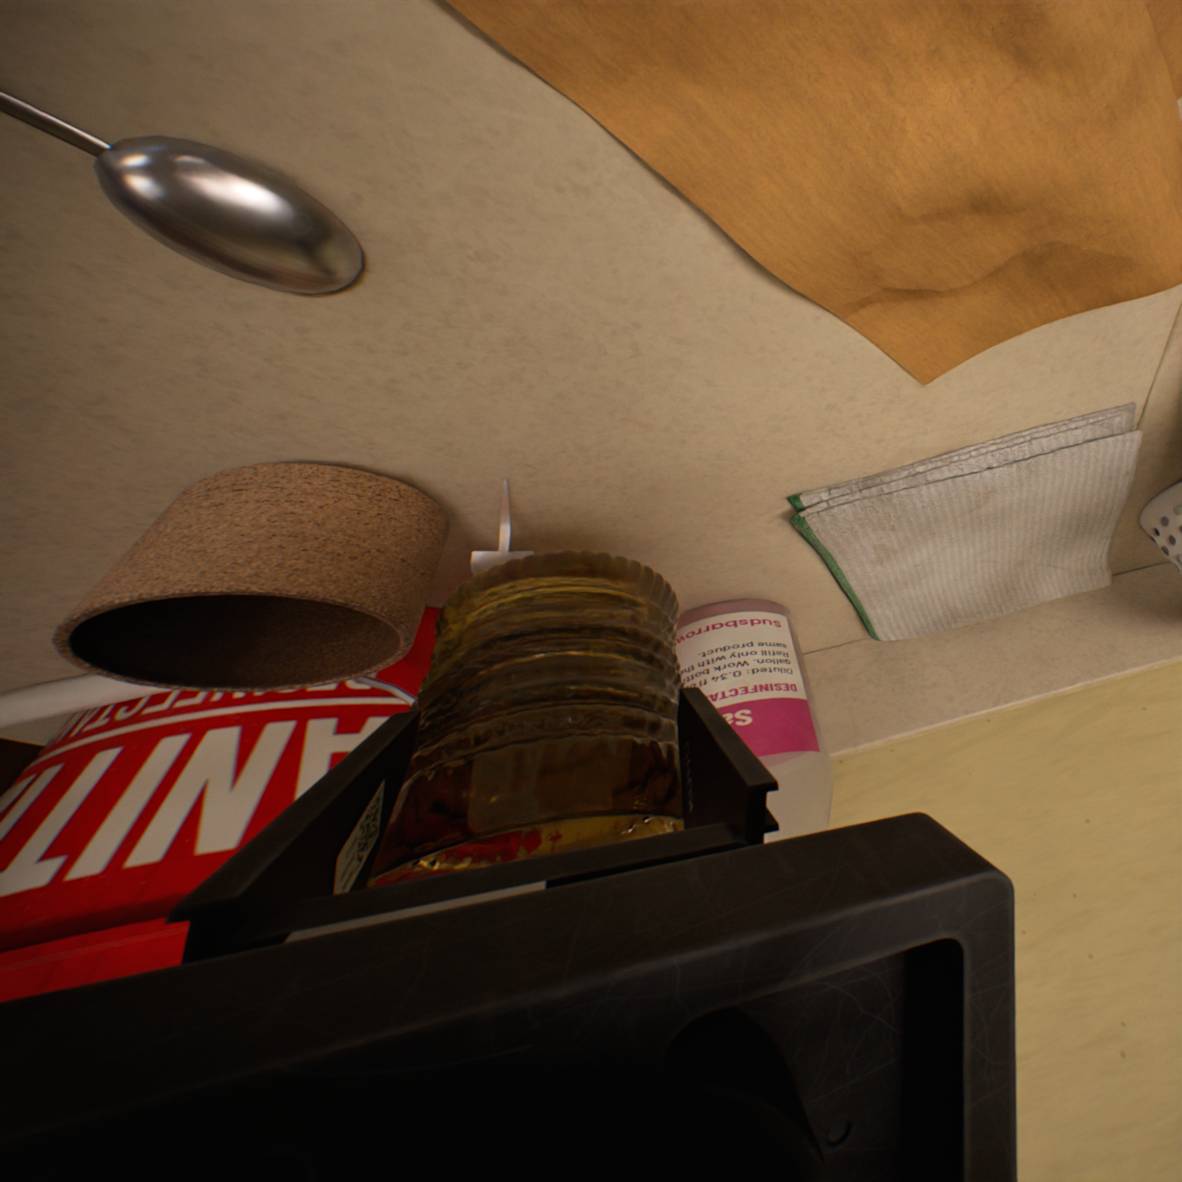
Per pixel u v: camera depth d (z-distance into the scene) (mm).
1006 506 363
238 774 221
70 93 136
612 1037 52
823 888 67
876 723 438
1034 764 434
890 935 64
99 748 225
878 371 267
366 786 99
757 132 174
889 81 164
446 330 201
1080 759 435
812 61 161
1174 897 368
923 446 317
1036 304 244
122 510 222
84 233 156
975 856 74
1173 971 341
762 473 300
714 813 108
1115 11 149
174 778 215
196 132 146
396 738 113
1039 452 329
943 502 334
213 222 152
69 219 153
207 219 151
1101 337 287
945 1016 69
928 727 434
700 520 317
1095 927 359
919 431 306
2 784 328
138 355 182
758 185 184
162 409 197
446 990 50
